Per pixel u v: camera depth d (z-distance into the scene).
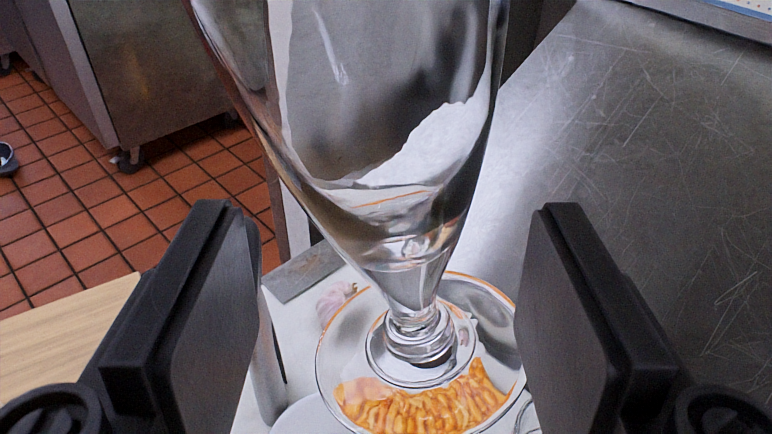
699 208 0.514
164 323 0.065
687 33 0.611
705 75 0.579
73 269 1.801
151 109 2.040
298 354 0.520
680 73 0.589
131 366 0.058
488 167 0.609
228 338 0.085
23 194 2.083
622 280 0.073
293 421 0.364
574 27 0.666
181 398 0.065
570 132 0.598
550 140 0.601
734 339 0.453
